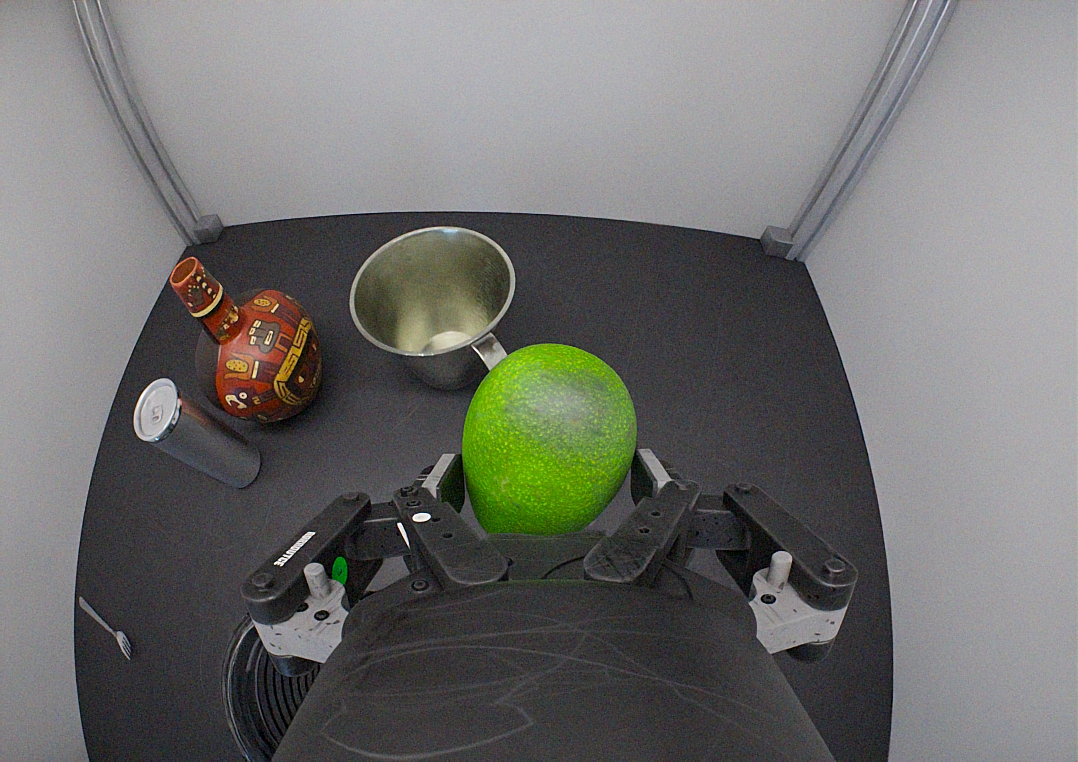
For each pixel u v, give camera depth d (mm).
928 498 342
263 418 350
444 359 351
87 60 179
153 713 215
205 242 540
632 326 517
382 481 400
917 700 263
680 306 540
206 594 310
